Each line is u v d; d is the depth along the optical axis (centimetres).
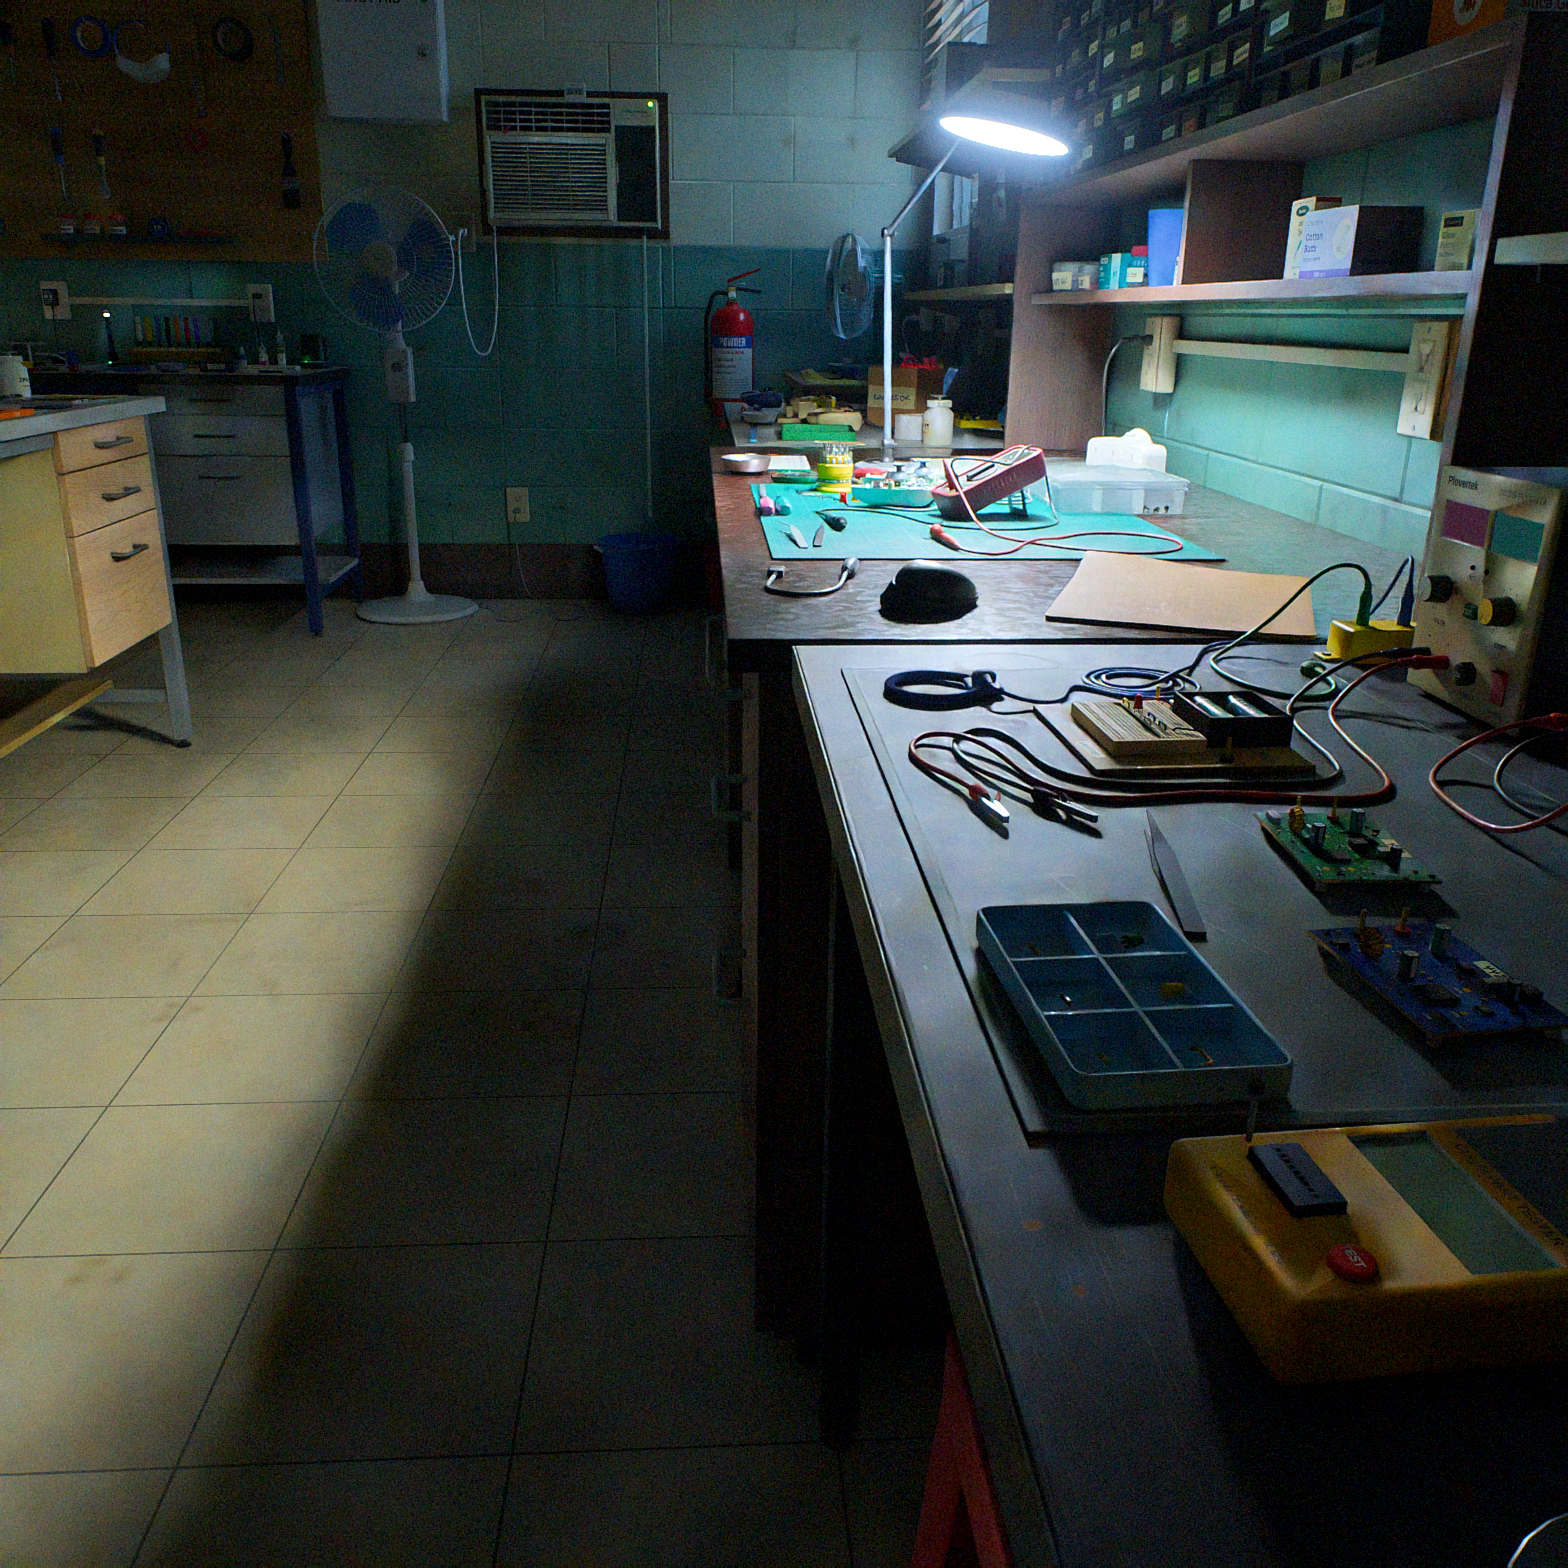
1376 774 75.4
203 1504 117.8
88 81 422.0
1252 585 127.3
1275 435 182.4
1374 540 155.9
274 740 325.1
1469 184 136.2
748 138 442.1
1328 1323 31.3
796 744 110.9
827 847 114.1
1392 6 119.5
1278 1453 30.4
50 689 306.5
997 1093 44.4
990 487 165.4
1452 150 139.2
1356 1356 31.7
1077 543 150.4
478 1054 189.5
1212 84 161.1
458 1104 177.5
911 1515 117.7
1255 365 188.7
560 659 404.2
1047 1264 36.4
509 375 461.9
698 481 477.8
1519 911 58.1
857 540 150.4
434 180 440.3
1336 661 101.2
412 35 413.0
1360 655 90.6
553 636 432.5
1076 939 53.1
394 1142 169.3
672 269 454.0
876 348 446.3
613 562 459.1
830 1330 119.5
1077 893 59.3
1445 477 88.5
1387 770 76.1
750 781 128.5
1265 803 70.7
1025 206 243.5
